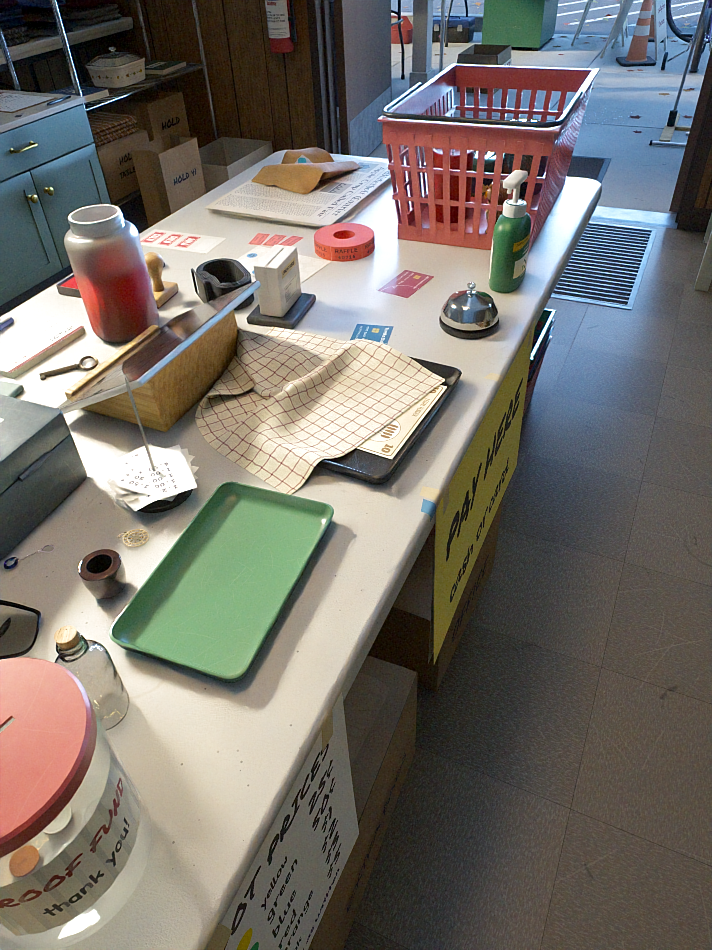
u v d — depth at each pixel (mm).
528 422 2005
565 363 2233
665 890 1083
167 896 440
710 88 2779
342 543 665
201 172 3209
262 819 474
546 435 1956
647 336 2338
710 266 2502
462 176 1085
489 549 1476
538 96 4810
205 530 681
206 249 1209
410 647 1306
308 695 543
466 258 1139
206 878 447
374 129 3929
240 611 605
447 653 1359
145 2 3377
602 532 1665
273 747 512
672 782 1208
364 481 732
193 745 516
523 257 1019
